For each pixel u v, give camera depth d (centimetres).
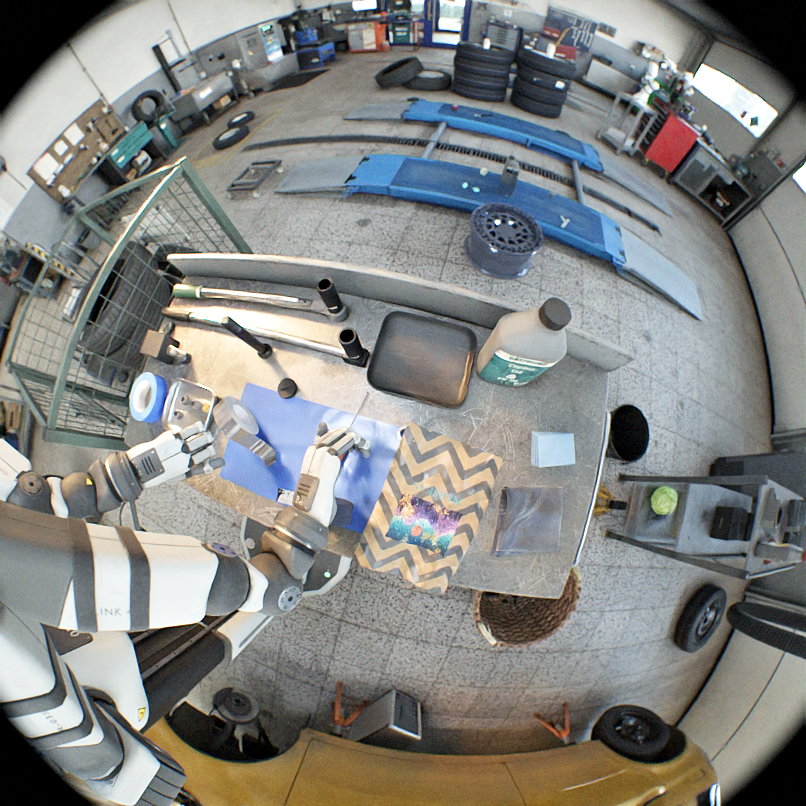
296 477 47.7
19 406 115.1
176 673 25.5
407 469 47.0
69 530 7.7
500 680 109.6
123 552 10.3
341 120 190.6
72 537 7.4
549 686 106.5
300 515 26.5
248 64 170.1
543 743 93.5
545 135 168.4
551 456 46.3
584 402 49.6
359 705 102.3
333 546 45.7
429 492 46.9
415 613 119.4
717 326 147.6
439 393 49.7
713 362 141.5
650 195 168.8
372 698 108.2
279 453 48.0
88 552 7.7
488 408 49.6
